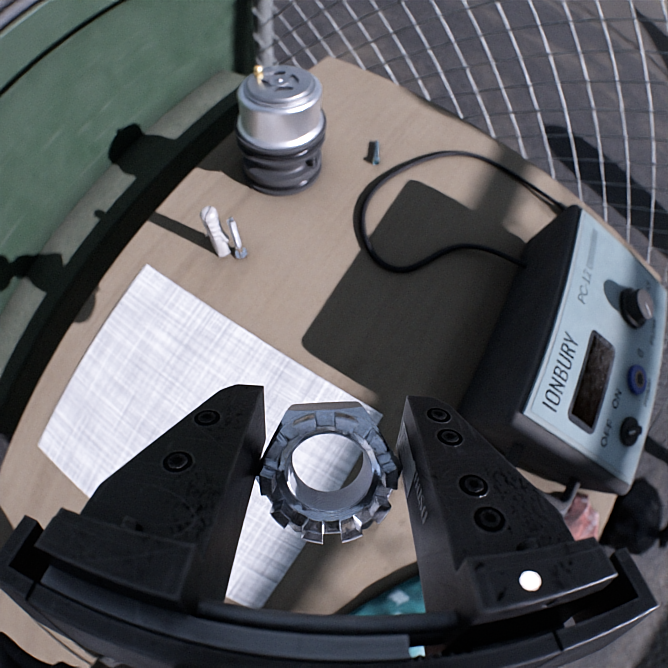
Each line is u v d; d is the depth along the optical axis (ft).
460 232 1.202
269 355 1.010
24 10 0.442
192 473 0.259
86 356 0.934
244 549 0.860
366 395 1.019
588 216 0.900
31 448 0.830
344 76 1.365
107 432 0.888
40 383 0.890
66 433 0.864
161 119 1.552
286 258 1.096
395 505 0.947
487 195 1.268
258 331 1.029
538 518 0.230
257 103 0.796
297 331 1.042
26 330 1.196
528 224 1.261
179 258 1.055
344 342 1.051
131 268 1.027
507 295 1.140
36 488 0.798
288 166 1.046
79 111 1.050
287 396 0.987
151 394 0.937
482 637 0.164
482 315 1.129
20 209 1.049
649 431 3.825
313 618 0.170
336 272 1.103
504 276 1.180
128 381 0.936
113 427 0.895
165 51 1.237
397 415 1.015
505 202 1.273
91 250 1.328
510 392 0.762
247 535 0.872
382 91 1.362
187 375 0.966
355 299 1.088
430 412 0.373
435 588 0.218
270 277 1.074
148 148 1.494
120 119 1.308
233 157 1.175
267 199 1.143
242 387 0.393
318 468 0.947
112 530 0.170
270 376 0.995
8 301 1.211
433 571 0.230
